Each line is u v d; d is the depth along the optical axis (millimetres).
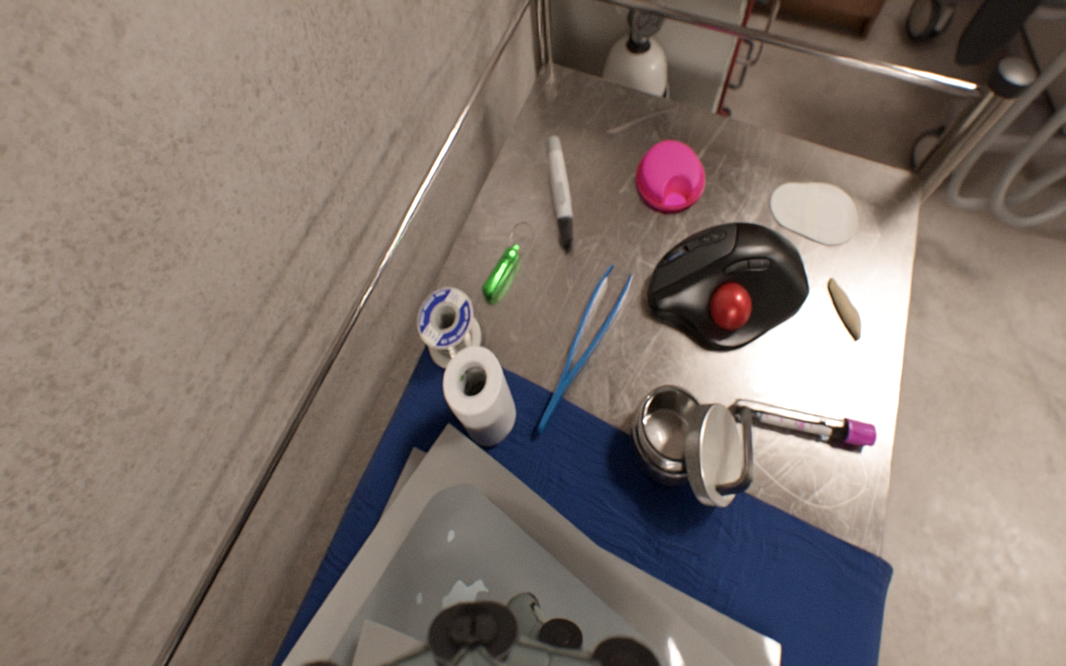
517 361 409
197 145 273
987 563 1025
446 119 513
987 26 980
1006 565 1021
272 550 446
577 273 437
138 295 267
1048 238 1294
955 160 410
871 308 397
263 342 362
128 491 295
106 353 260
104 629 306
